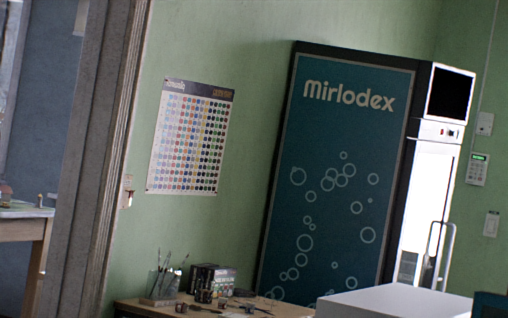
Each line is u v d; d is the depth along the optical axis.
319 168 6.047
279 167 6.120
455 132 6.261
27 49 8.898
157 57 5.080
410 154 5.891
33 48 8.880
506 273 7.656
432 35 7.787
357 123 5.984
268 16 5.855
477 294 2.801
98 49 4.875
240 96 5.748
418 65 5.885
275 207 6.123
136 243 5.180
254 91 5.859
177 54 5.210
